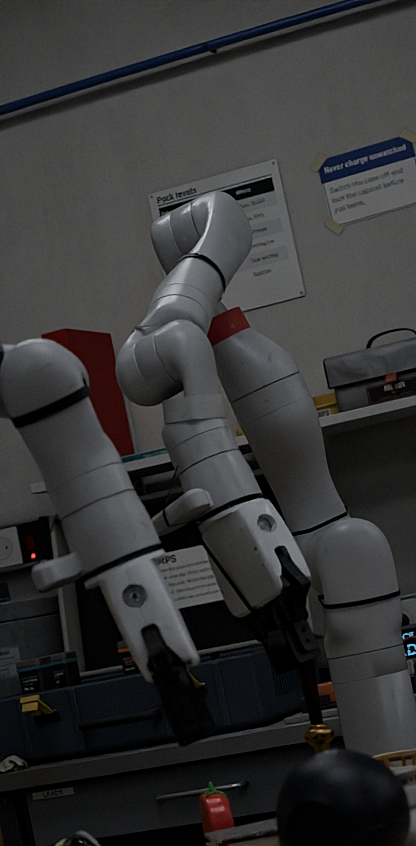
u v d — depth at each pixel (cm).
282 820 144.2
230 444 206.6
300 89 415.2
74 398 169.2
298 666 204.2
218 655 369.6
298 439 233.9
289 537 203.5
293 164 415.7
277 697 360.2
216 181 421.7
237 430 395.8
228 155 421.2
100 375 417.6
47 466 170.3
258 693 352.2
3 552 434.0
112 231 431.1
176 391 209.6
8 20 441.3
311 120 414.3
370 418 387.8
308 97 414.5
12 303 440.0
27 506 438.2
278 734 341.3
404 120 406.7
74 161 434.7
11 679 393.1
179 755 348.2
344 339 411.2
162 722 358.9
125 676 362.1
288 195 416.1
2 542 434.1
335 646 231.7
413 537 405.3
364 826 141.7
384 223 408.2
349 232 411.0
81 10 434.5
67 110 435.5
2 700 371.1
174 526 205.4
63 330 407.0
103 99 432.3
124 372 209.3
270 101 417.7
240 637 398.8
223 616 401.1
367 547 231.3
